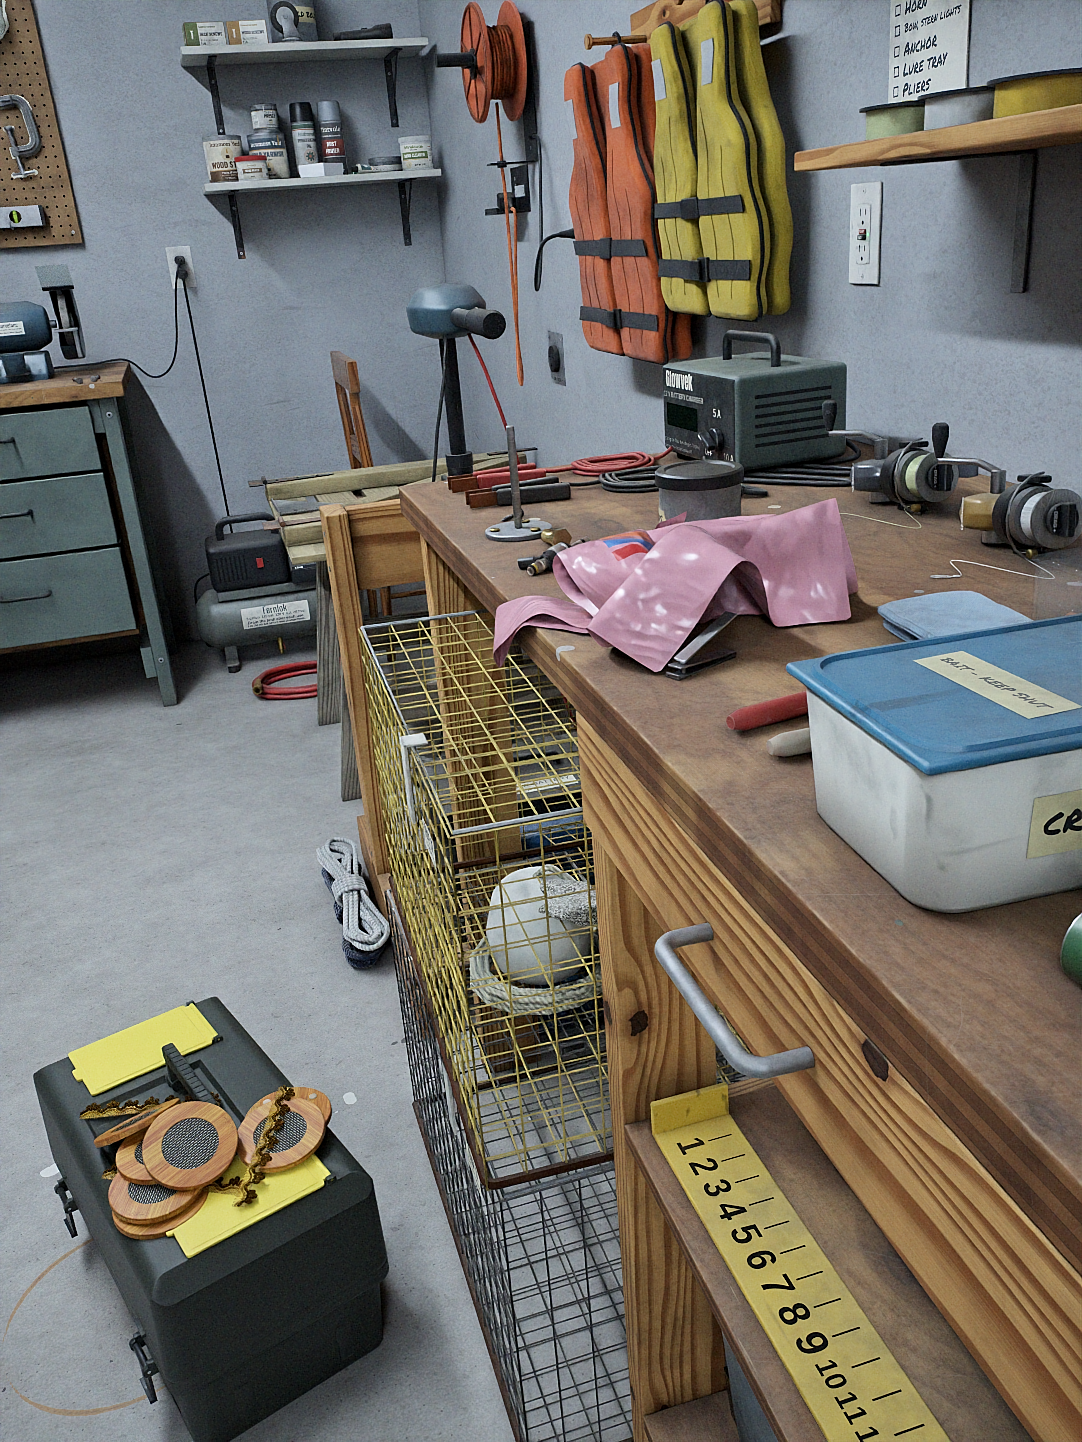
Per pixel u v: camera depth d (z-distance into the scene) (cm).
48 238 350.6
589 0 226.2
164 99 349.0
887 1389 79.5
